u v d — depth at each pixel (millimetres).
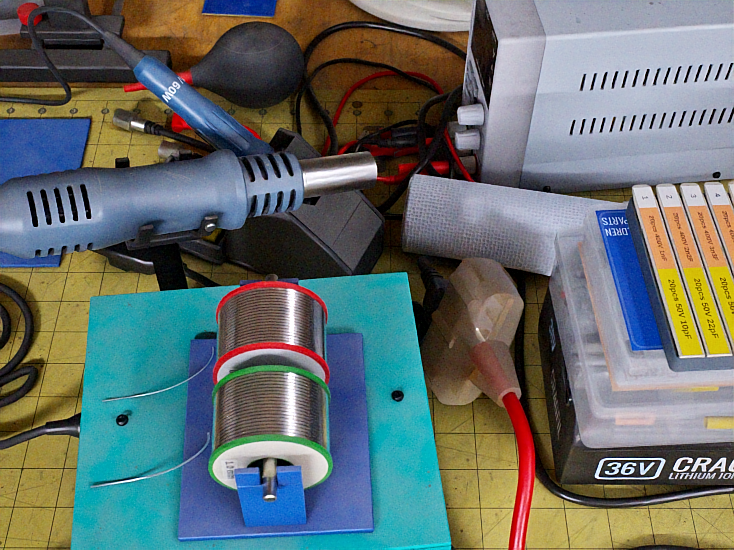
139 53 619
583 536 585
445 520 463
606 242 506
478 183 692
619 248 504
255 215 599
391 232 726
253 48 755
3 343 654
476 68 703
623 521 591
